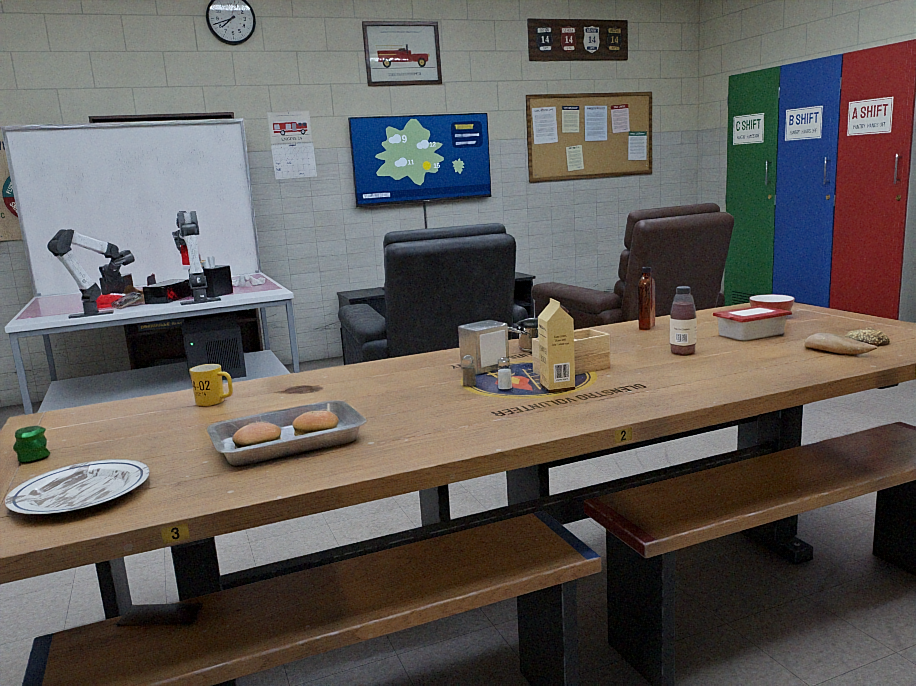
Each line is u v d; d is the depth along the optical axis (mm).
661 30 6234
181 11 4865
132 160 4563
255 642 1471
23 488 1459
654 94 6326
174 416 1928
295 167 5321
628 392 1888
